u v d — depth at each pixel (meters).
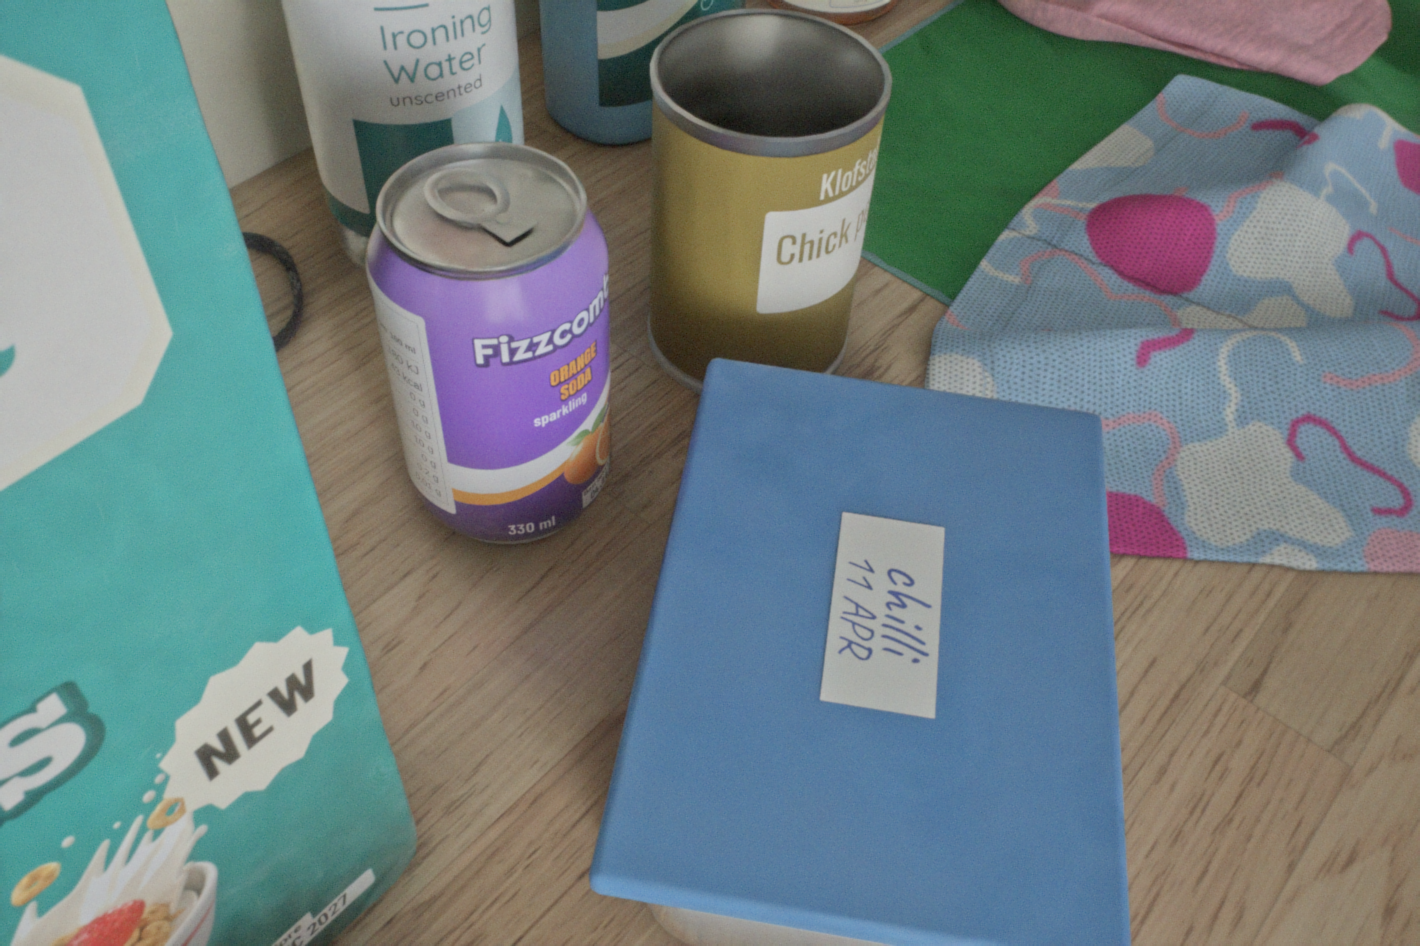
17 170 0.148
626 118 0.534
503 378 0.339
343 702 0.264
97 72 0.150
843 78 0.418
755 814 0.289
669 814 0.288
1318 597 0.407
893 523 0.347
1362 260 0.510
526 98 0.569
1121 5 0.615
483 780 0.351
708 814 0.289
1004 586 0.335
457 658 0.377
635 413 0.445
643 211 0.519
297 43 0.418
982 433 0.371
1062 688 0.315
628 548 0.406
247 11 0.481
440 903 0.328
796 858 0.283
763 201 0.384
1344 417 0.449
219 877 0.262
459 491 0.376
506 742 0.359
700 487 0.352
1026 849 0.287
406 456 0.387
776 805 0.291
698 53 0.415
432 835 0.340
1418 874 0.346
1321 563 0.413
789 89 0.434
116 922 0.241
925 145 0.558
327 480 0.419
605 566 0.401
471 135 0.439
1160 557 0.414
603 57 0.510
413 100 0.419
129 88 0.154
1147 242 0.507
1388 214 0.537
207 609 0.214
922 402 0.378
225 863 0.261
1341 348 0.462
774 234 0.394
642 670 0.313
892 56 0.605
